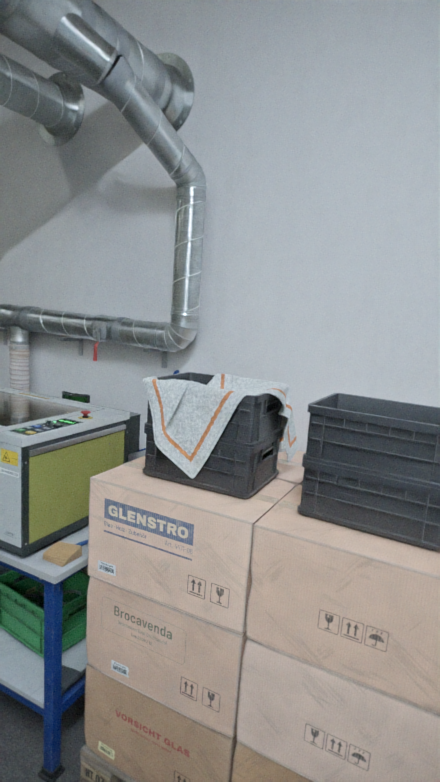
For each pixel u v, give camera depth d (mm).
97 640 1695
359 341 1971
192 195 2054
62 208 2601
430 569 1171
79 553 1779
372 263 1911
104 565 1630
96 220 2507
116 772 1722
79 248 2582
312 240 2008
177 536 1477
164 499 1482
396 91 1797
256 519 1381
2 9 1448
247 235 2137
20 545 1717
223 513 1404
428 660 1175
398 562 1193
